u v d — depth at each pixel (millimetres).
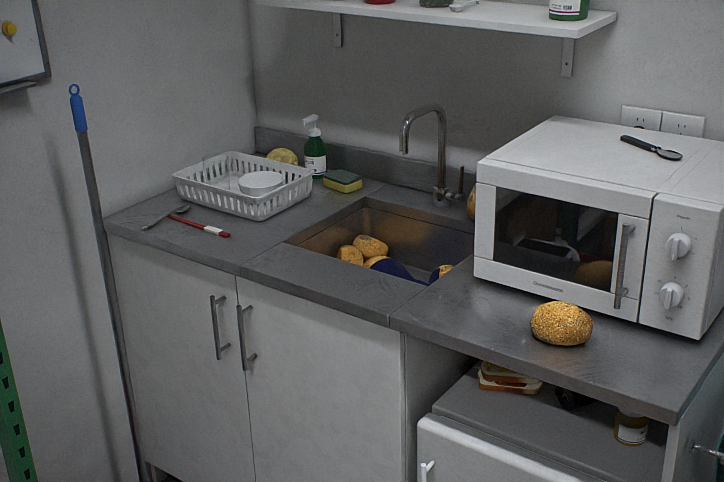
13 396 1538
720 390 1678
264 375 2032
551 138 1813
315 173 2377
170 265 2095
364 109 2324
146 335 2269
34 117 1972
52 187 2053
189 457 2362
